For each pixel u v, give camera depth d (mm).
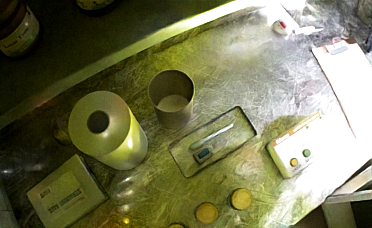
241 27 799
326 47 768
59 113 718
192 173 654
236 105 697
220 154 669
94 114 500
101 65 303
